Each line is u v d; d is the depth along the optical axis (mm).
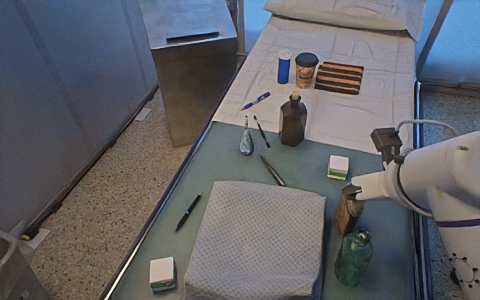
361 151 1129
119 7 1932
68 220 1729
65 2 1599
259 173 1063
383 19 1566
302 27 1678
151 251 893
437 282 1535
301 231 876
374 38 1600
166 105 1838
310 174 1063
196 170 1072
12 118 1470
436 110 2285
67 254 1612
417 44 2249
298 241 864
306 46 1564
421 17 1695
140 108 2284
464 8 2061
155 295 820
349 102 1295
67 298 1486
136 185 1867
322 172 1069
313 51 1535
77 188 1857
